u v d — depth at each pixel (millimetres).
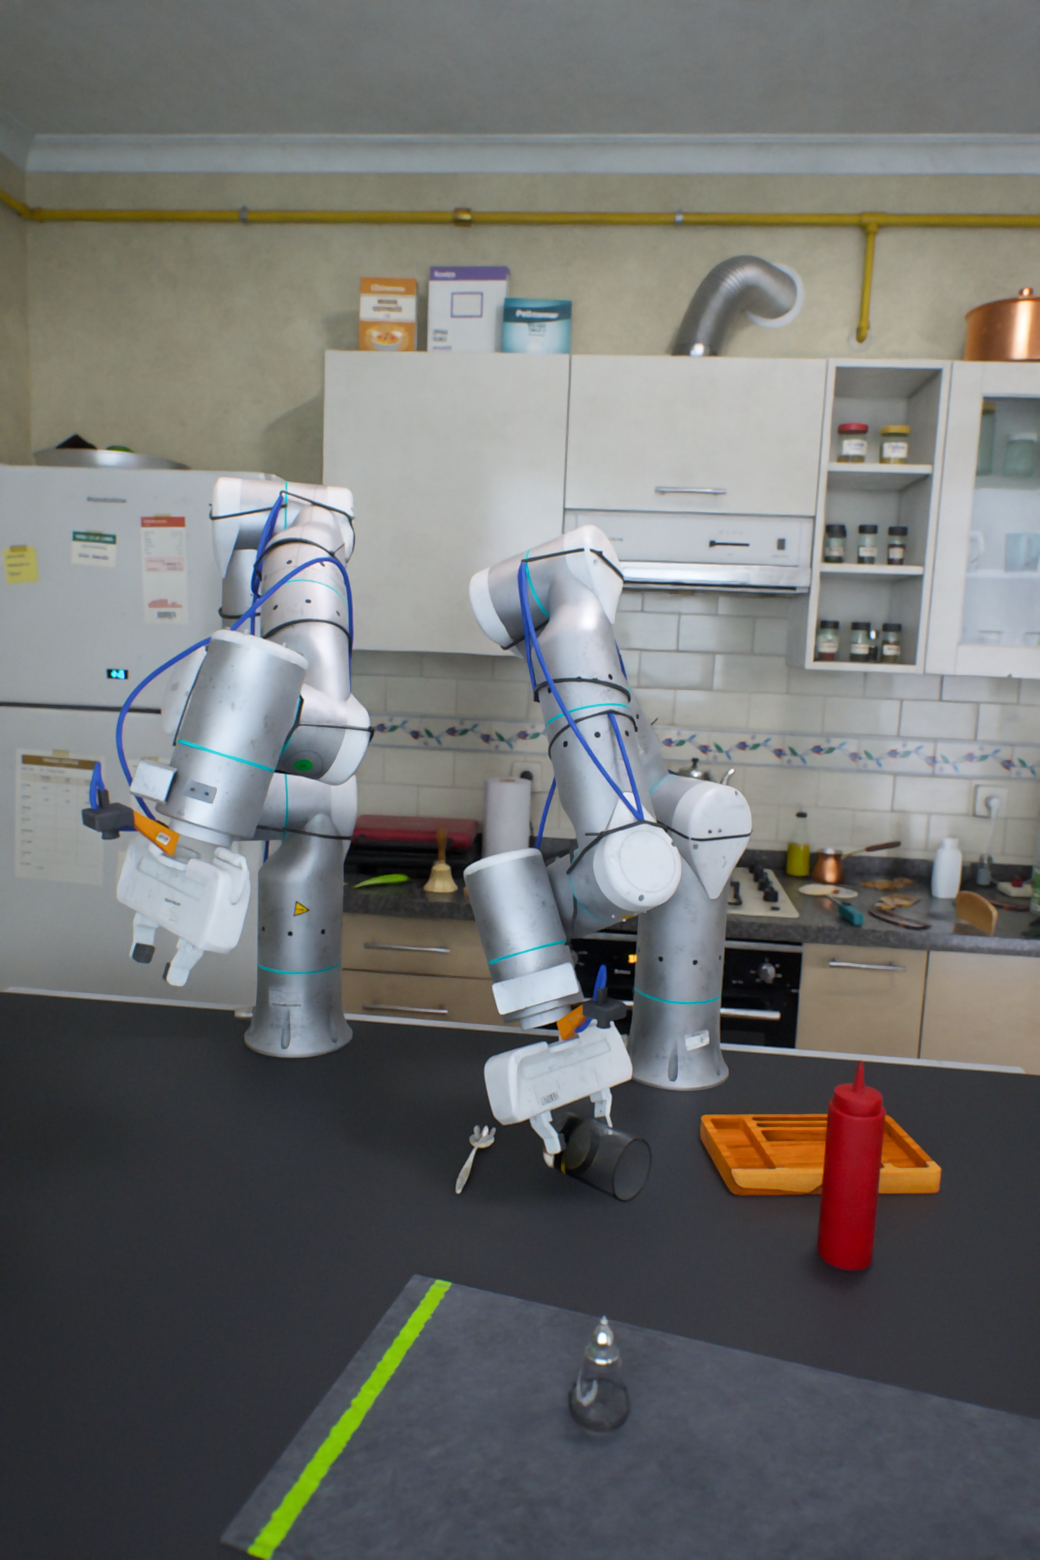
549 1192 1208
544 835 3066
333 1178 1219
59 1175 1201
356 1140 1312
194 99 2649
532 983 1215
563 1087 1228
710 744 2987
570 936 1258
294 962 1554
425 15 2247
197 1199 1163
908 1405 887
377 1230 1118
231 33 2346
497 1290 1024
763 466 2561
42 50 2449
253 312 2953
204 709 1036
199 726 1035
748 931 2418
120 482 2341
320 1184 1205
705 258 2823
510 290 2880
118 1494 767
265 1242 1087
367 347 2747
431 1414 855
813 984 2460
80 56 2468
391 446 2639
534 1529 749
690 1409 872
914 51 2306
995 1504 788
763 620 2929
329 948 1578
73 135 2871
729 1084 1525
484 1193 1200
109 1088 1429
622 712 1261
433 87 2543
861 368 2527
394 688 3052
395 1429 837
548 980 1215
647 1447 829
